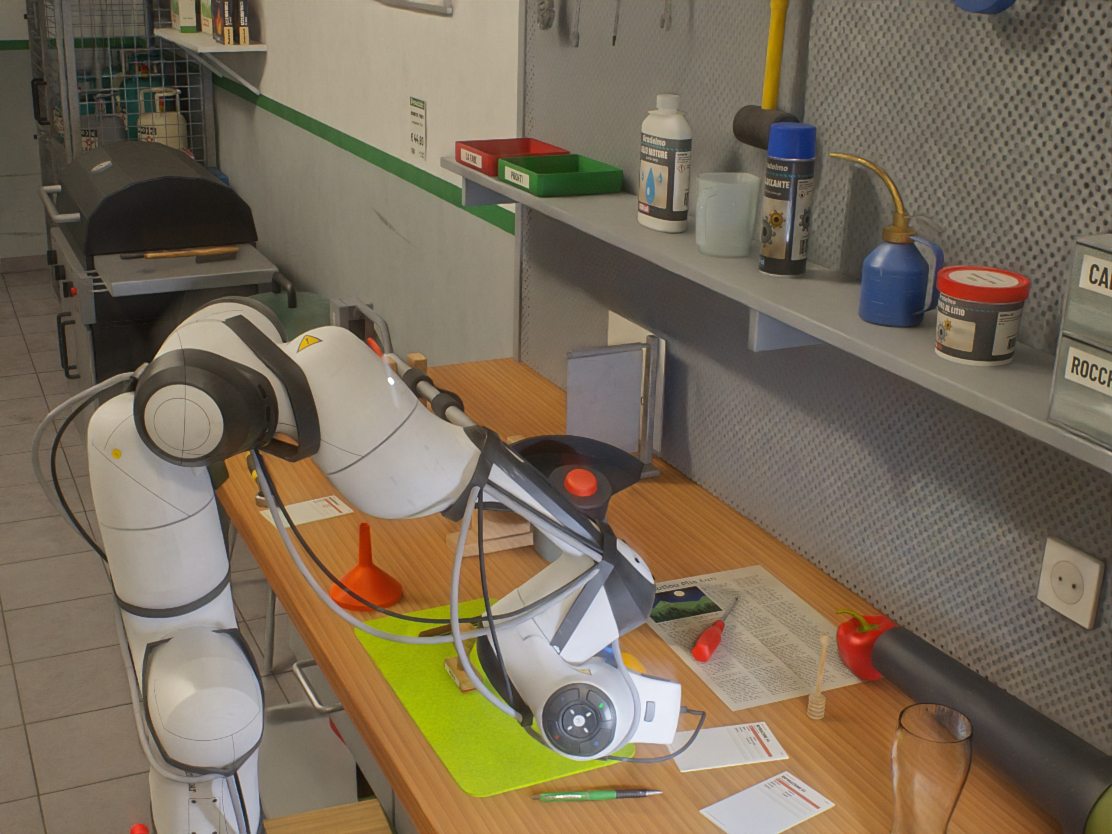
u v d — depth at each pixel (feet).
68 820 9.190
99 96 17.191
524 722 4.169
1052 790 4.402
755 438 6.900
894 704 5.413
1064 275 4.886
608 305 8.322
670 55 7.290
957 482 5.556
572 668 4.147
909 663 5.089
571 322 8.681
